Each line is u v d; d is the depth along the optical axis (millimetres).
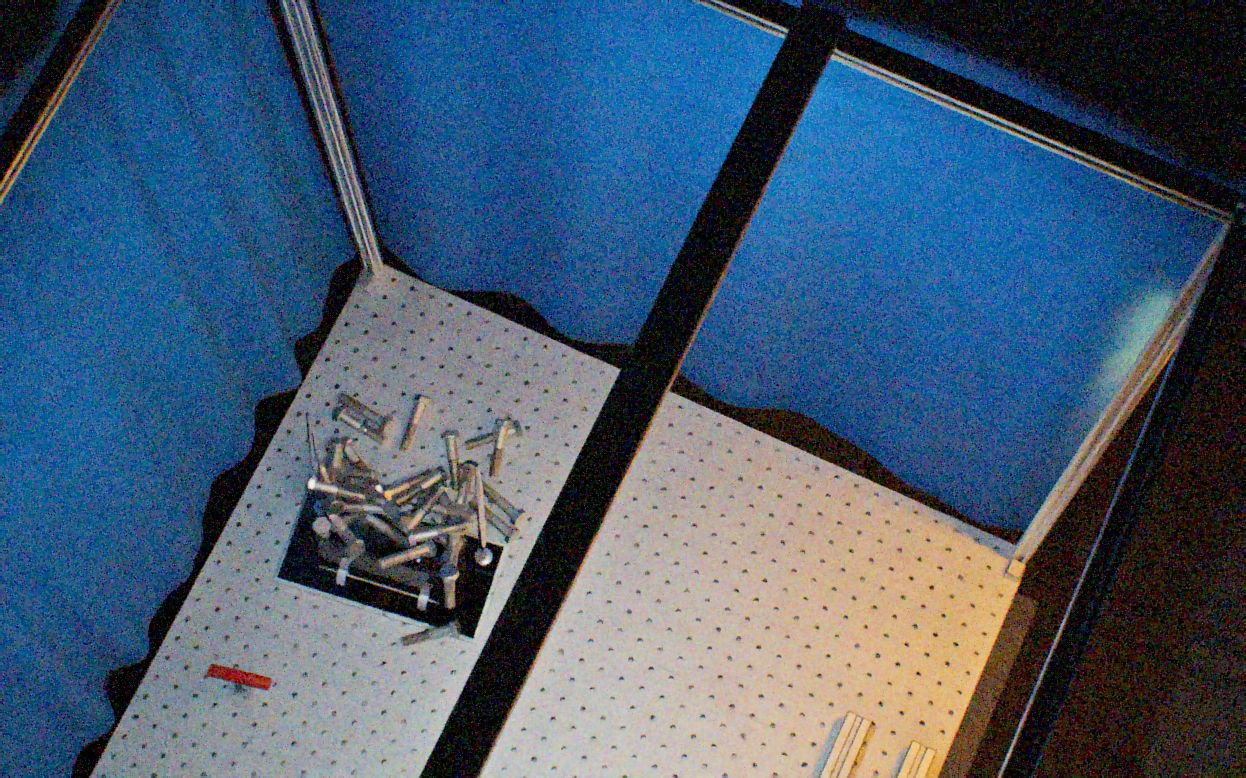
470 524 2648
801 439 3474
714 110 2001
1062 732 3331
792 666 2594
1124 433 3476
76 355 2014
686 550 2637
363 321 2728
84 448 2134
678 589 2623
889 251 2120
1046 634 3377
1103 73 344
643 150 2151
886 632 2606
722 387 2645
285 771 2558
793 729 2572
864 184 2004
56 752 2483
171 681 2591
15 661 2202
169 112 2001
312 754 2573
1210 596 3395
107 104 1895
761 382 2591
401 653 2600
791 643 2603
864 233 2107
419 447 2678
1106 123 1693
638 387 1587
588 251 2433
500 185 2412
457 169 2385
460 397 2697
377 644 2604
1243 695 3348
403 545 2591
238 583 2627
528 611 1537
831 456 3465
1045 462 2374
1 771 2304
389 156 2426
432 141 2322
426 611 2603
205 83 2066
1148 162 1658
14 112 1673
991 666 2597
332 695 2585
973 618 2611
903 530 2644
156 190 2100
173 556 2535
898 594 2620
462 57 2127
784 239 2167
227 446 2603
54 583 2238
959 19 349
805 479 2664
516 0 1974
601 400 2695
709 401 3494
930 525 2646
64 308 1958
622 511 2652
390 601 2607
